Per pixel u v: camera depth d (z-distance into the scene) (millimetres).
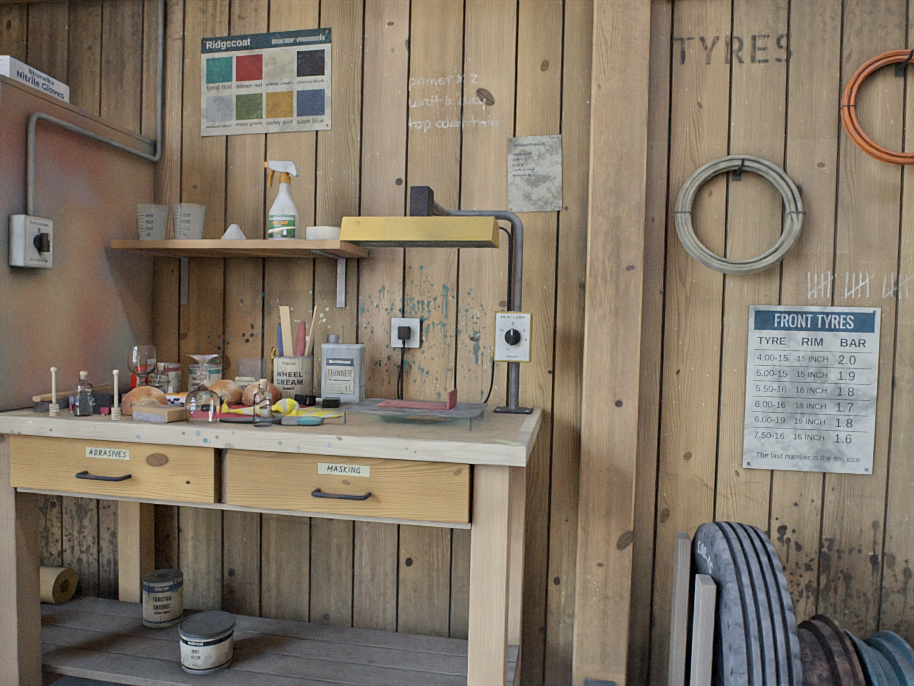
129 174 1937
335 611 2007
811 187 1737
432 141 1906
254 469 1394
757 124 1755
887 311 1717
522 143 1859
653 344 1822
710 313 1793
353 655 1715
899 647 1363
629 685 1866
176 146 2041
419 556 1957
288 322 1784
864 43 1702
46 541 2172
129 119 2065
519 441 1321
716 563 1333
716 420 1800
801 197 1743
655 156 1803
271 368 1917
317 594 2015
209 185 2026
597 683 1736
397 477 1342
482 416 1611
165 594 1834
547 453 1882
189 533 2080
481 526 1334
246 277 2017
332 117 1953
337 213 1961
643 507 1842
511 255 1895
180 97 2033
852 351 1728
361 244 1614
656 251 1812
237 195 2012
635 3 1662
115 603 1976
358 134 1941
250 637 1795
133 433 1409
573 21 1827
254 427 1404
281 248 1741
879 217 1712
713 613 1268
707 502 1811
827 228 1734
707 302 1793
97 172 1805
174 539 2089
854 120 1663
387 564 1974
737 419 1791
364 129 1938
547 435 1880
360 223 1490
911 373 1713
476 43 1874
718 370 1794
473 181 1890
